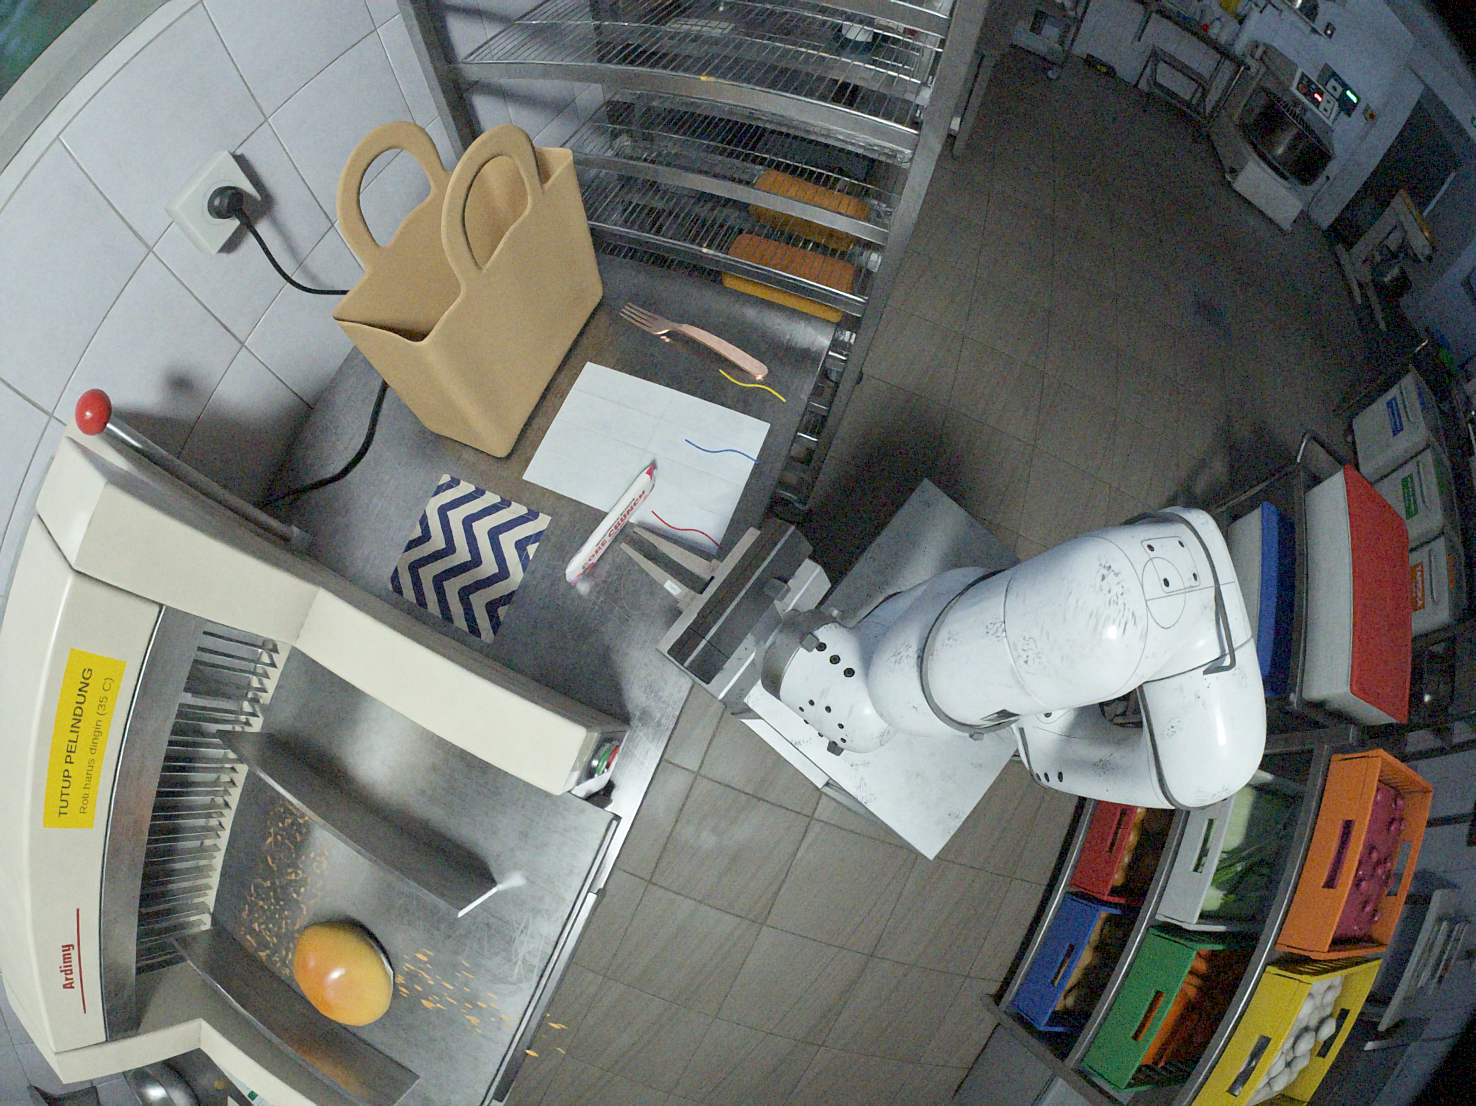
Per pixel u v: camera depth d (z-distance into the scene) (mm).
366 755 385
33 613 163
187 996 269
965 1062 1073
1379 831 388
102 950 169
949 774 647
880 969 1193
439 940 342
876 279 662
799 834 1314
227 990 258
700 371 701
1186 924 657
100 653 196
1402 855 763
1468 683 535
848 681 397
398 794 376
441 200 527
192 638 268
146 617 228
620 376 701
